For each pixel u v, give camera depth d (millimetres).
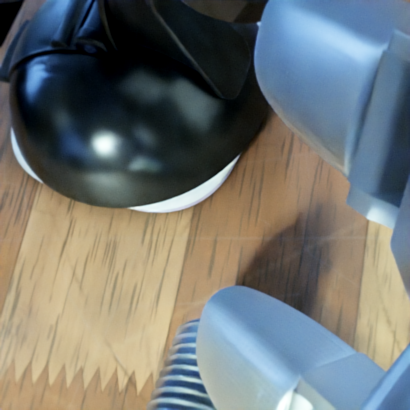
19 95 252
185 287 242
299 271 238
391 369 79
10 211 263
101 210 257
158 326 239
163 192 246
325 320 231
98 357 239
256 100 250
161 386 215
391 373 78
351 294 232
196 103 239
